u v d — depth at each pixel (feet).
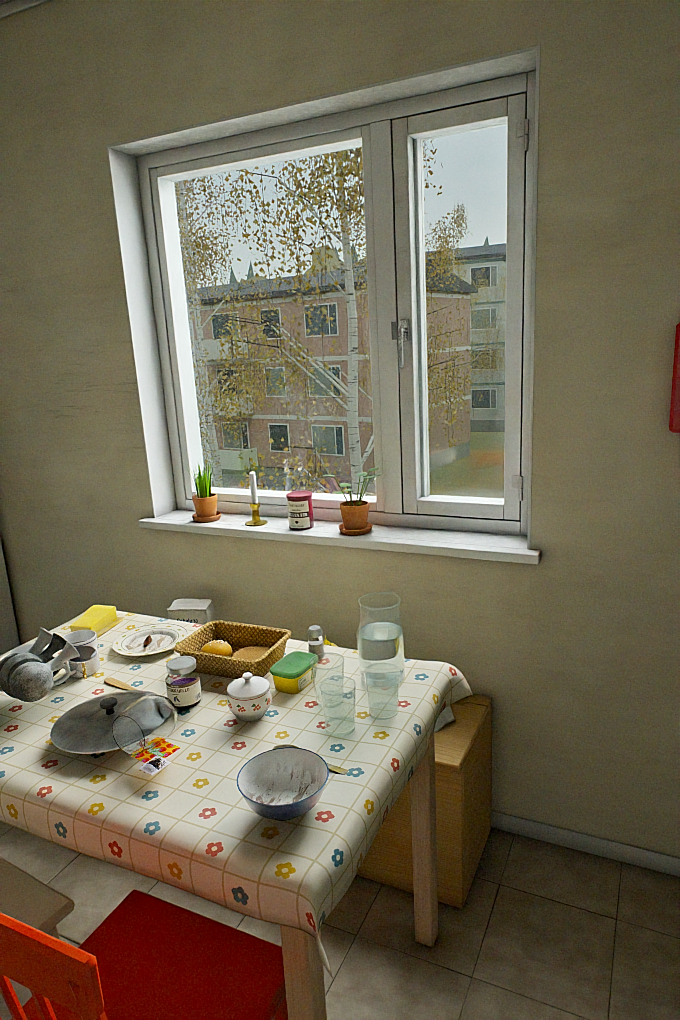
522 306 5.797
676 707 5.681
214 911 5.925
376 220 6.145
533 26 4.904
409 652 6.679
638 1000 4.945
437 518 6.616
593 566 5.687
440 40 5.192
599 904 5.785
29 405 8.120
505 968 5.249
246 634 5.442
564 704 6.109
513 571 6.004
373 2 5.331
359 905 5.909
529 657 6.142
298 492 6.958
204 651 5.227
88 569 8.390
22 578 8.991
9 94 7.095
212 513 7.403
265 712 4.462
